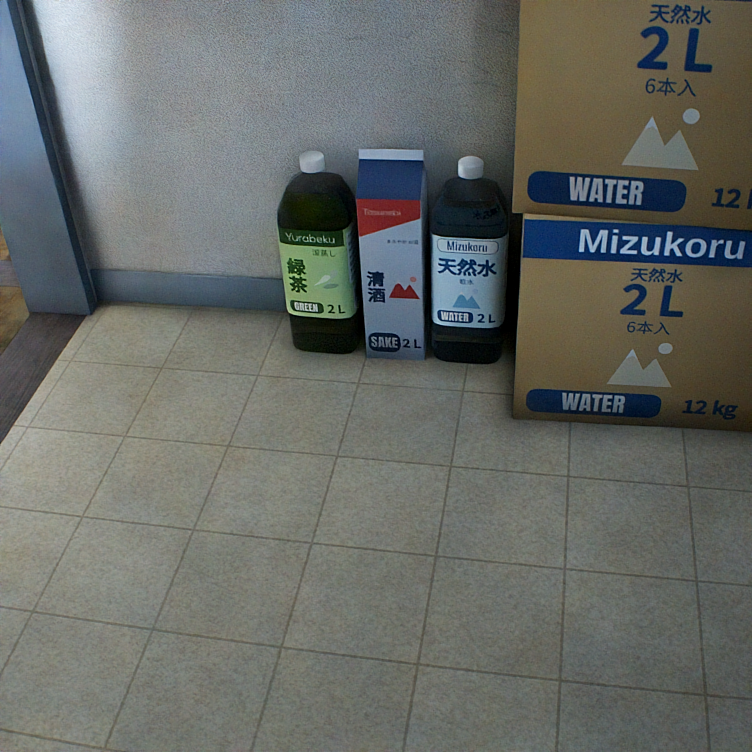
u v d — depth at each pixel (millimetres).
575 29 963
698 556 1105
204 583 1113
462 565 1115
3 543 1174
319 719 968
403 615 1064
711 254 1099
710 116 989
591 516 1163
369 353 1419
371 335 1397
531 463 1239
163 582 1116
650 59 965
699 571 1088
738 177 1026
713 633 1021
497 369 1390
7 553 1161
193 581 1116
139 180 1424
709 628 1026
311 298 1372
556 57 986
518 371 1252
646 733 935
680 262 1112
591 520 1158
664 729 937
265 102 1306
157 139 1373
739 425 1256
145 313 1546
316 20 1218
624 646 1016
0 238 1764
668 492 1186
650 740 928
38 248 1478
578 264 1134
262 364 1427
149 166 1405
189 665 1026
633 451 1245
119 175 1424
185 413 1350
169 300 1556
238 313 1532
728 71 955
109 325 1525
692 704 956
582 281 1149
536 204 1102
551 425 1292
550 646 1022
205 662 1028
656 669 991
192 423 1332
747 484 1188
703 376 1213
